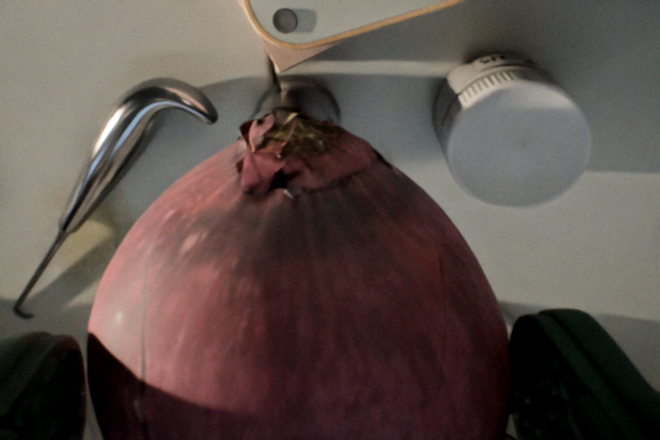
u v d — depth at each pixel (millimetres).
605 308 303
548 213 286
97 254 307
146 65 270
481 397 83
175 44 266
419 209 92
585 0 250
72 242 306
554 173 229
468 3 252
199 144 283
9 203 300
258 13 232
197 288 80
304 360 74
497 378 86
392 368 76
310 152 87
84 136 284
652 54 256
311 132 90
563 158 226
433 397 78
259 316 76
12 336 91
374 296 78
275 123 96
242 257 80
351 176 87
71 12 263
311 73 267
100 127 266
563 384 85
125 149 262
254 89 271
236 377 74
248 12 232
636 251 290
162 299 81
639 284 297
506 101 219
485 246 294
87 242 305
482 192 233
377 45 261
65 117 281
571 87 263
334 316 76
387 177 92
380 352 76
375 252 82
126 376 82
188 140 282
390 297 79
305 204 83
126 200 296
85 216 286
